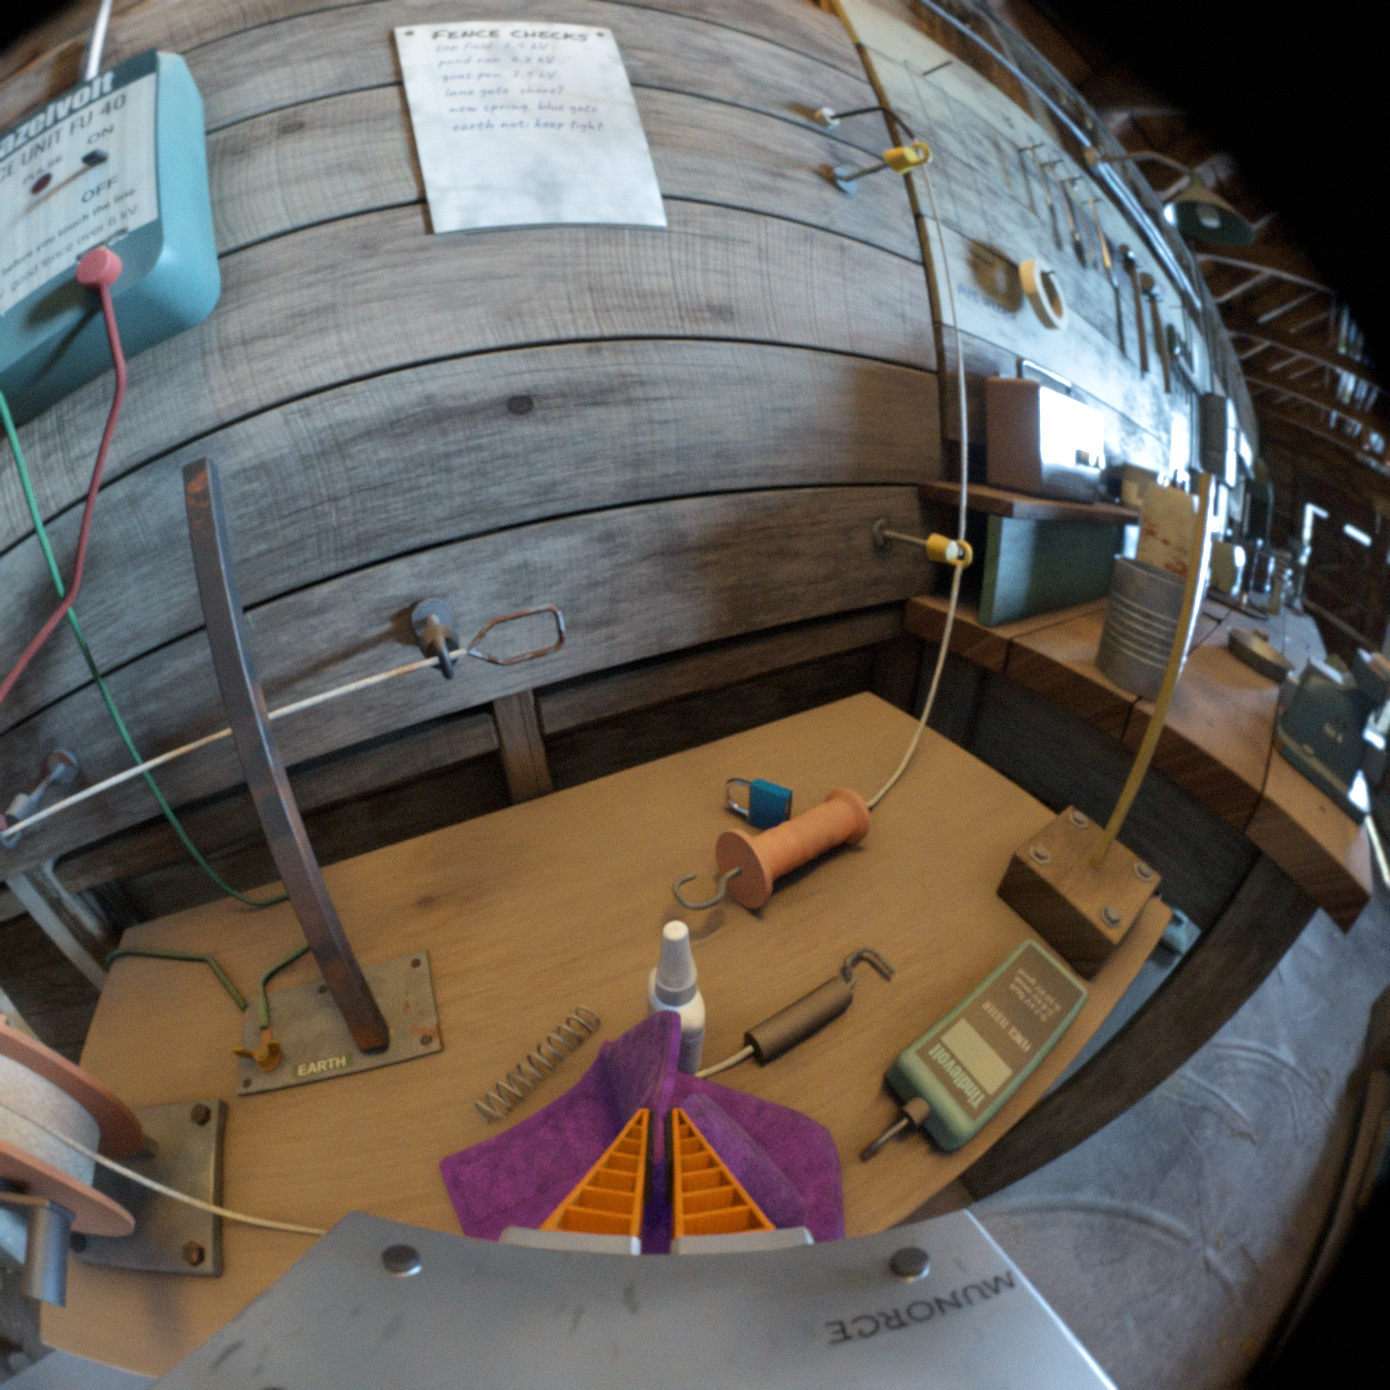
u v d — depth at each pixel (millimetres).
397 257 238
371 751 460
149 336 194
